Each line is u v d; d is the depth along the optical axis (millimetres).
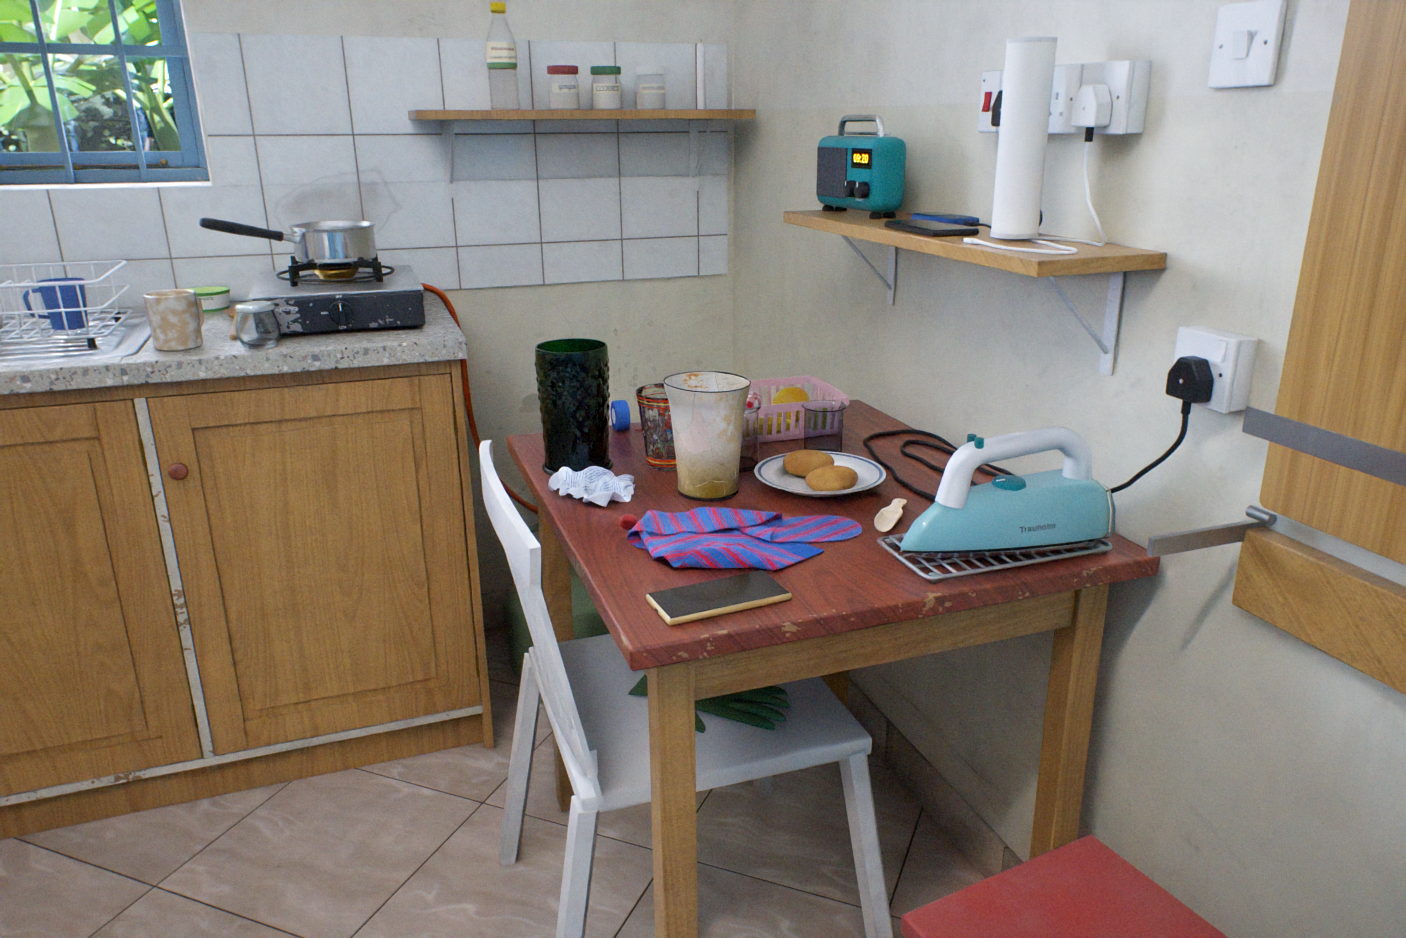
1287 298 1112
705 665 1178
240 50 2141
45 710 1870
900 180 1686
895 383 1935
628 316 2606
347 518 1950
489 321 2491
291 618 1972
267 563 1925
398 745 2160
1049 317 1489
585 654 1719
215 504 1867
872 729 2177
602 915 1742
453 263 2414
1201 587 1275
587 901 1394
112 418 1760
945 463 1656
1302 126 1072
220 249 2239
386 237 2346
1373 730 1077
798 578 1245
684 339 2677
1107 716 1472
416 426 1947
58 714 1880
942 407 1789
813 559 1298
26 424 1719
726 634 1116
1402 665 1005
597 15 2364
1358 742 1095
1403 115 928
